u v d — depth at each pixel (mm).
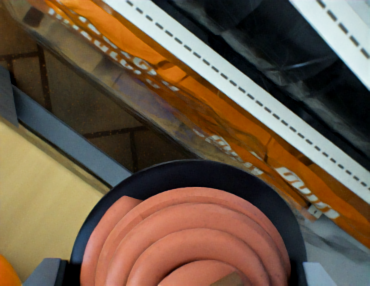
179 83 667
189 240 165
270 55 527
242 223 171
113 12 634
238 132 728
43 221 351
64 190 351
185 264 165
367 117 533
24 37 1164
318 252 1130
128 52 657
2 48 1158
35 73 1178
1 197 343
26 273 353
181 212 170
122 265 169
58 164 349
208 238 166
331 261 1087
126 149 1240
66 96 1198
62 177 349
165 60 651
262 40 518
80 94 1203
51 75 1186
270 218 184
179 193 177
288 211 186
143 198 181
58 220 352
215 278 163
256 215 179
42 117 962
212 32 540
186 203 173
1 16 1150
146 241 169
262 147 708
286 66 529
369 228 740
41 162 345
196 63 553
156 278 164
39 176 346
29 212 348
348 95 522
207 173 182
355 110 532
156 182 181
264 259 173
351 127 555
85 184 354
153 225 169
